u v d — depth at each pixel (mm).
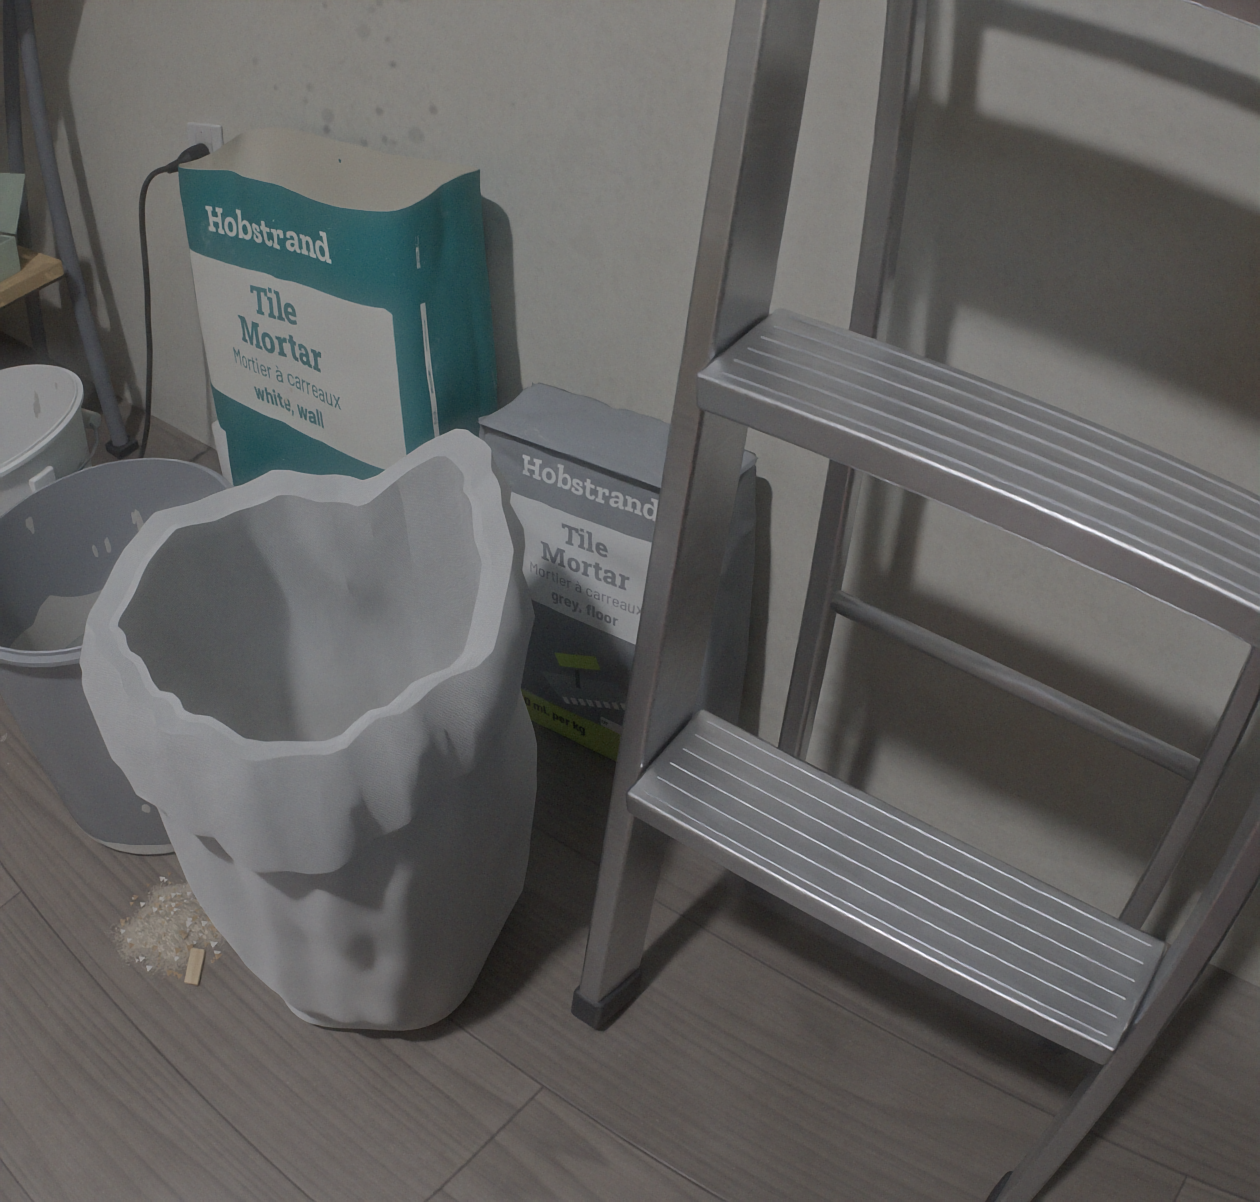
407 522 721
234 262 868
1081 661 718
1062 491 424
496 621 579
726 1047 742
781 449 796
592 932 704
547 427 808
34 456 886
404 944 622
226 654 725
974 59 542
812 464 785
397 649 805
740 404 489
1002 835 849
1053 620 718
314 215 766
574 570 842
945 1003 762
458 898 659
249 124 976
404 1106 700
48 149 1112
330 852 534
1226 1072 680
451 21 758
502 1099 708
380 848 580
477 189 783
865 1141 676
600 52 698
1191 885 742
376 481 704
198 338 1247
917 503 744
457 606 761
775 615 888
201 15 931
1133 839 761
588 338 856
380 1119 691
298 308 844
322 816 520
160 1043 722
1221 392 554
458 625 777
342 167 893
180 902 819
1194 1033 714
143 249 1043
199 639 686
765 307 529
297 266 817
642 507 781
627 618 839
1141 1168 629
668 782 616
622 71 697
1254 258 496
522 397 847
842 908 551
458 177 753
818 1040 744
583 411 824
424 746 552
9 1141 630
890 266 558
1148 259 543
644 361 833
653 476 762
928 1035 741
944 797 871
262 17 880
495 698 574
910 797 896
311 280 814
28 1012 726
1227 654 635
